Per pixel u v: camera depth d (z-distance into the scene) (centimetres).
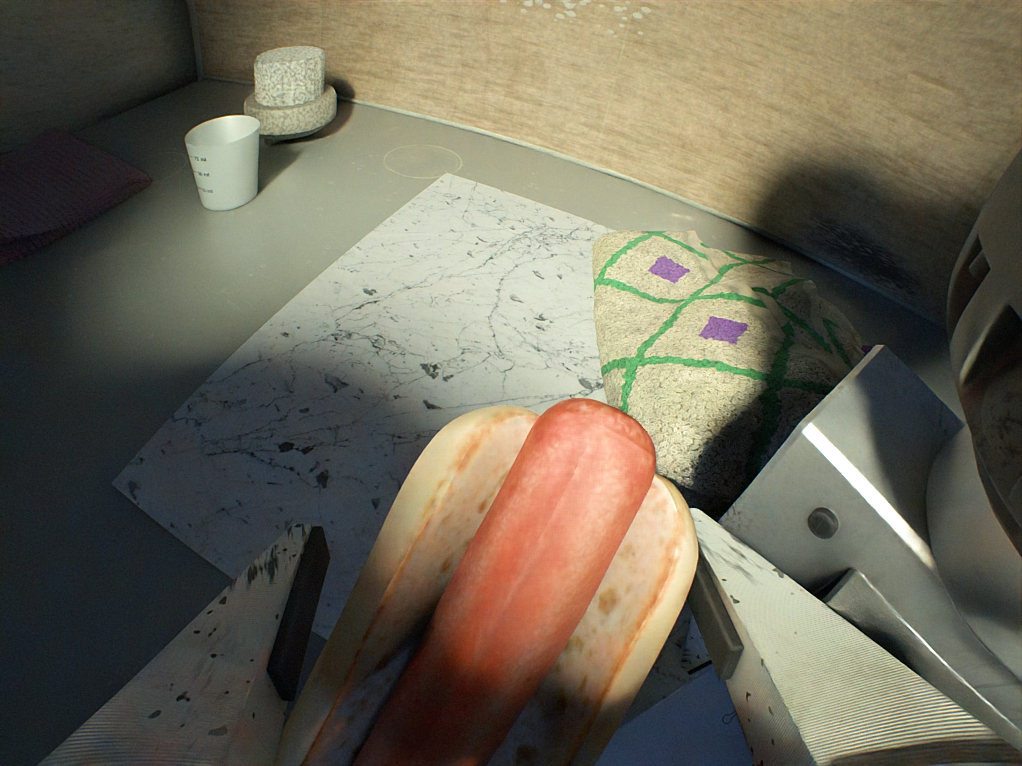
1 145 40.1
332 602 19.2
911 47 29.2
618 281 31.5
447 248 34.9
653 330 26.9
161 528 19.7
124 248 31.3
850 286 41.5
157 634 16.7
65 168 35.5
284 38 48.2
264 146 42.6
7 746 13.7
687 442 21.0
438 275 32.9
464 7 40.6
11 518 18.2
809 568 9.5
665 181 44.9
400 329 29.4
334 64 48.7
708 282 30.8
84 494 19.7
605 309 30.0
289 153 42.0
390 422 25.2
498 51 42.5
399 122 48.3
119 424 22.5
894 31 29.1
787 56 33.4
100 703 14.7
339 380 26.4
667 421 21.6
